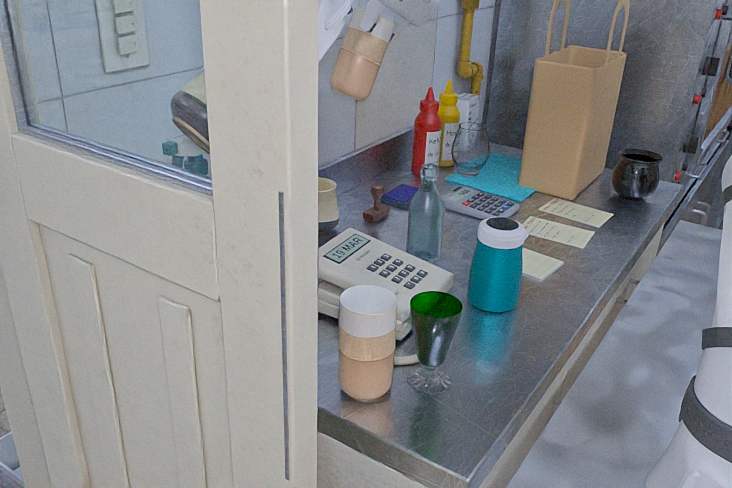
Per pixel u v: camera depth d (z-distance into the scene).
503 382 0.888
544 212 1.398
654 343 0.991
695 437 0.655
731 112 2.344
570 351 0.997
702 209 2.474
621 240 1.291
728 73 2.761
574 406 0.857
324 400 0.843
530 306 1.062
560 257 1.217
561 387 1.120
